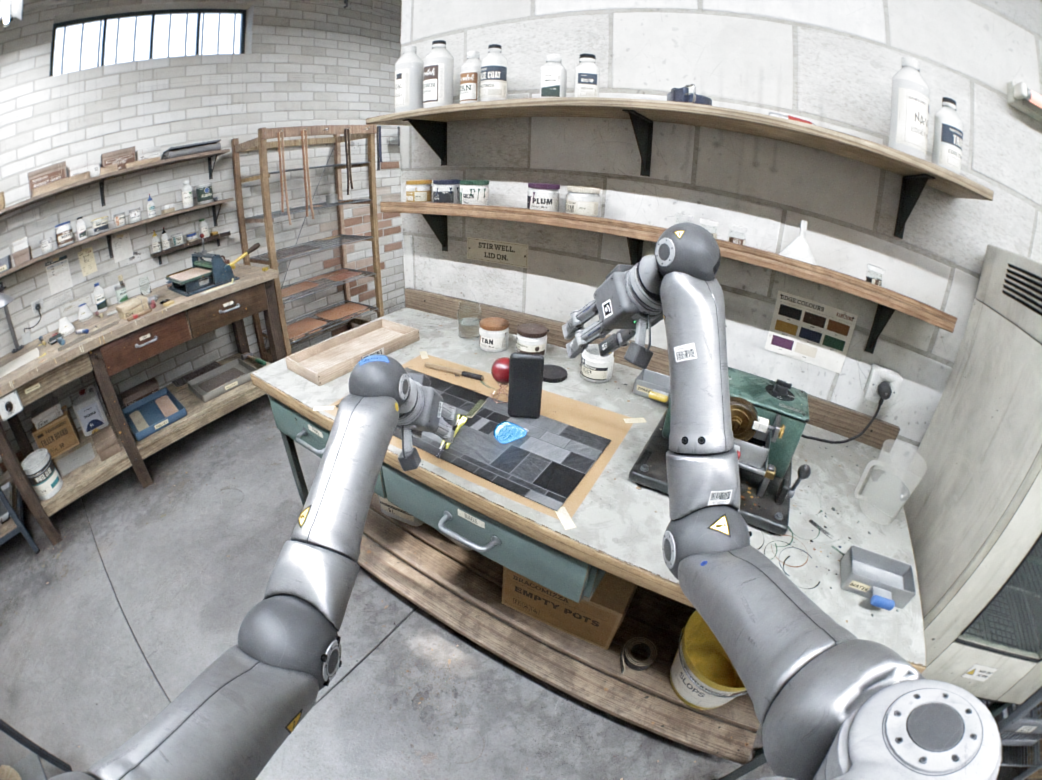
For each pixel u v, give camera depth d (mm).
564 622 1127
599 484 745
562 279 1190
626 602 1023
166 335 1749
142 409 2044
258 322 2830
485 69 878
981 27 243
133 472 1905
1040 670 242
